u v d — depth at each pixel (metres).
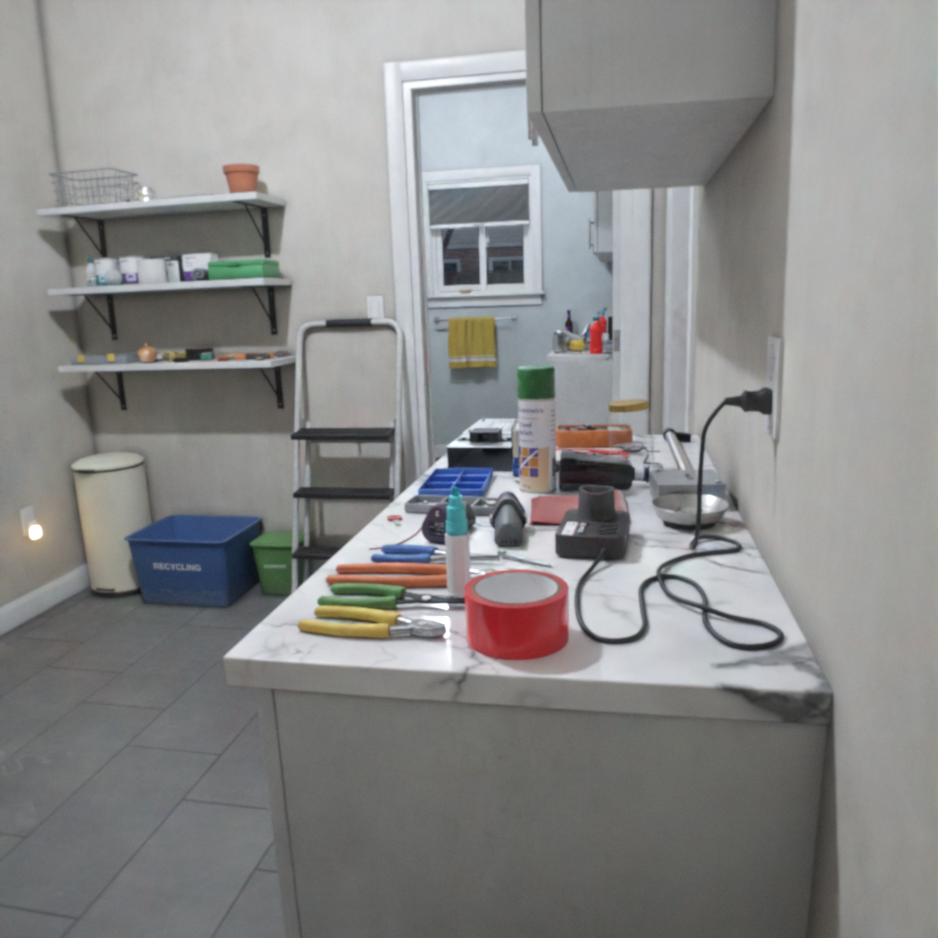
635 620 0.790
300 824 0.780
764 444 0.957
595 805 0.710
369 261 3.110
